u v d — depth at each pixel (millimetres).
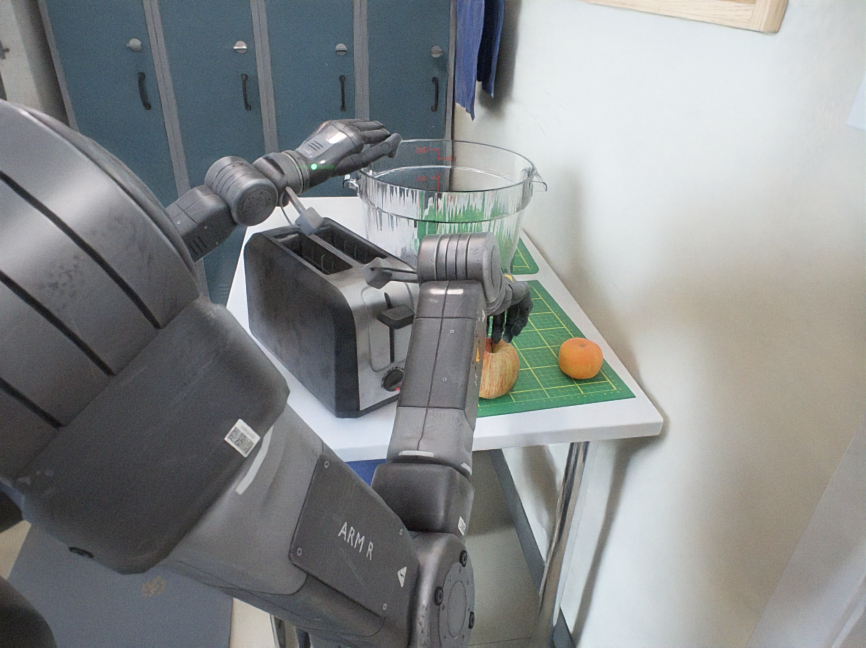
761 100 609
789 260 582
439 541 406
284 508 263
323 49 1877
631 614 948
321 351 731
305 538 275
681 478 788
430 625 372
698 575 760
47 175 164
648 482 874
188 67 1841
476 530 1552
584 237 1053
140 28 1769
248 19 1802
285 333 803
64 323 166
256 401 228
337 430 754
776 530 618
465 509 470
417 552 397
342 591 301
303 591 281
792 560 578
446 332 521
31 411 165
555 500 1266
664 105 784
